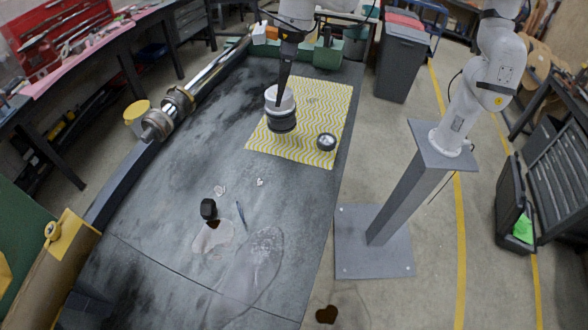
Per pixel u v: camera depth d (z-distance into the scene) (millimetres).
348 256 1292
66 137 1646
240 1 2400
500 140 1957
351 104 844
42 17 1022
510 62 329
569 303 888
